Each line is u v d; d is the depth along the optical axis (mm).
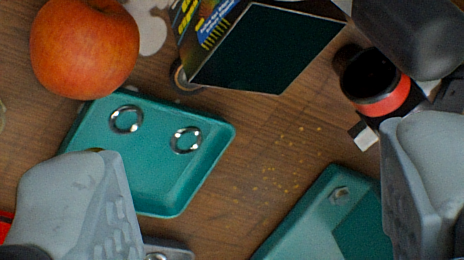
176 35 473
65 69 411
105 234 88
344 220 678
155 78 518
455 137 87
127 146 540
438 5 179
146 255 622
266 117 587
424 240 79
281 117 594
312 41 453
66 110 503
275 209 663
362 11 194
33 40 420
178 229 626
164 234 622
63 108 501
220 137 566
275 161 623
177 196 589
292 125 605
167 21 493
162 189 583
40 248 81
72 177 91
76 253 80
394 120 95
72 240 82
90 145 526
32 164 519
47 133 508
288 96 583
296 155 629
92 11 413
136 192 572
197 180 578
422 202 80
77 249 81
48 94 489
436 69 184
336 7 450
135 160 552
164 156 562
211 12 441
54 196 88
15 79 471
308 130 616
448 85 591
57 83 417
